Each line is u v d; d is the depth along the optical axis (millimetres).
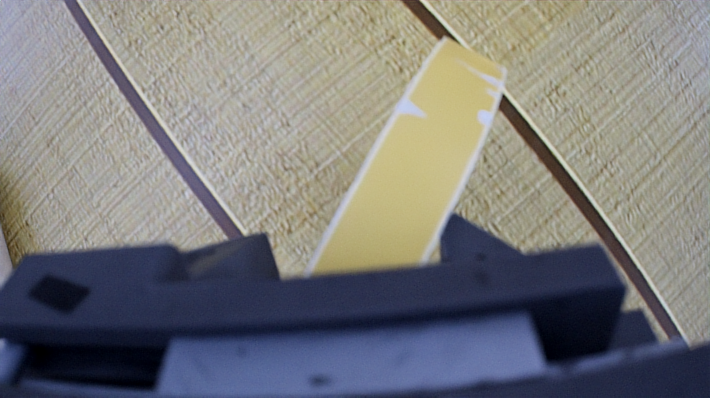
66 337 52
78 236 213
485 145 201
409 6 203
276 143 207
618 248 196
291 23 207
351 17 205
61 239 214
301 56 206
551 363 53
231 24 209
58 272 60
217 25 209
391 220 83
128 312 51
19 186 216
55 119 215
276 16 207
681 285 193
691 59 194
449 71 98
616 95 197
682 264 194
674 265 194
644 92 196
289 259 206
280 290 52
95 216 212
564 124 198
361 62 204
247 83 208
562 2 199
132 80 212
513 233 199
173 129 210
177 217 209
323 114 205
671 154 195
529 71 200
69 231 213
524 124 200
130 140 211
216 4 209
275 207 206
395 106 203
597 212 197
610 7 197
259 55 208
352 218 84
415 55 203
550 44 199
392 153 86
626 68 196
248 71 208
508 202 200
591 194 197
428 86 94
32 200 215
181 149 209
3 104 218
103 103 213
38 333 52
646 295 195
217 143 208
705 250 193
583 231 197
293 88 206
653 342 64
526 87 200
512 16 200
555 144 199
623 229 196
